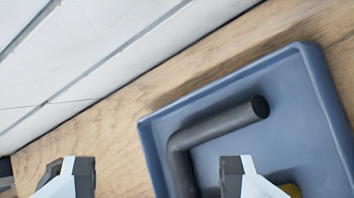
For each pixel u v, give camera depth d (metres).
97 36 0.373
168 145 0.441
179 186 0.431
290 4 0.365
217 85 0.399
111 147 0.553
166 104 0.478
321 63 0.338
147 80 0.498
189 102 0.441
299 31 0.360
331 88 0.333
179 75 0.461
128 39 0.399
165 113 0.465
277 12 0.374
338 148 0.316
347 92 0.334
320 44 0.348
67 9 0.311
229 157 0.244
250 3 0.395
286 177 0.369
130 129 0.524
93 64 0.439
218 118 0.394
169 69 0.472
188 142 0.424
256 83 0.387
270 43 0.380
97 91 0.540
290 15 0.365
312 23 0.352
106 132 0.559
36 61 0.390
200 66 0.440
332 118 0.322
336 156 0.337
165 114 0.468
